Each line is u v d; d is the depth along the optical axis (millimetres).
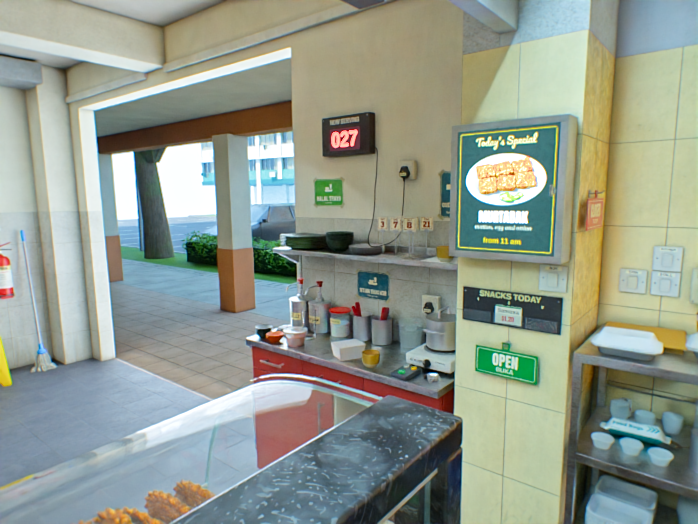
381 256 2190
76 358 4773
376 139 2384
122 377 4346
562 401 1574
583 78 1419
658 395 1725
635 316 1762
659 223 1680
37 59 4155
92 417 3558
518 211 1494
